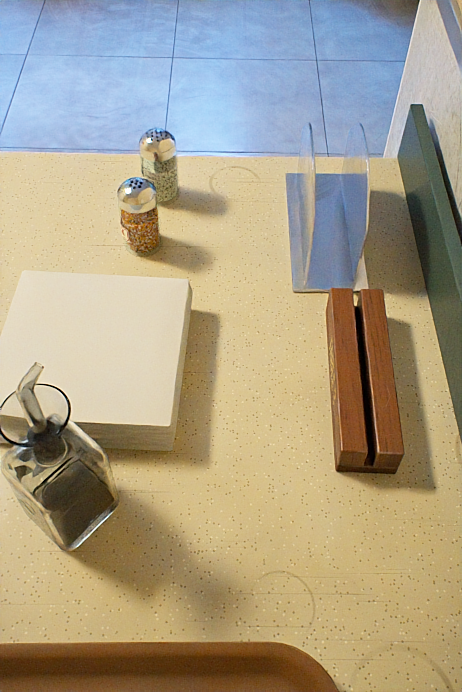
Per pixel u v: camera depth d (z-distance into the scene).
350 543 0.541
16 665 0.466
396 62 2.650
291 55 2.668
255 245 0.741
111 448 0.588
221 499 0.561
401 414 0.614
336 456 0.575
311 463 0.583
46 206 0.772
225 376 0.635
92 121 2.387
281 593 0.517
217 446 0.591
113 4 2.876
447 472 0.580
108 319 0.622
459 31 0.675
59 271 0.712
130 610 0.507
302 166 0.736
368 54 2.681
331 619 0.506
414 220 0.752
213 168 0.819
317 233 0.749
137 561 0.529
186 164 0.822
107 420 0.557
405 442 0.597
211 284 0.705
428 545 0.542
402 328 0.675
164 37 2.729
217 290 0.700
